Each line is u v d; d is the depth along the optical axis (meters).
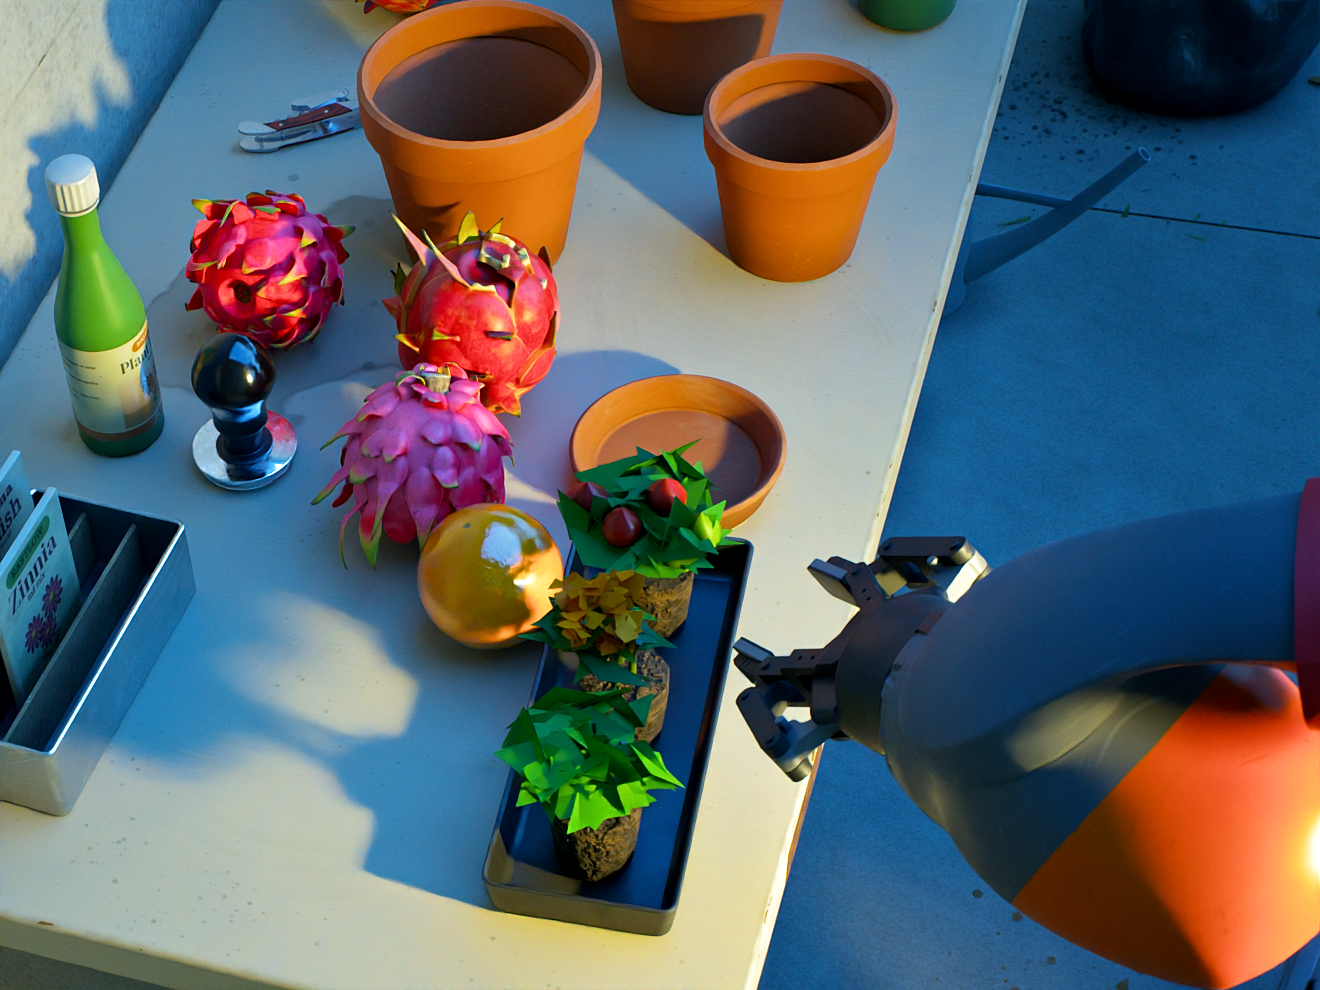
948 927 2.165
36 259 1.646
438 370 1.395
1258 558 0.837
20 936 1.307
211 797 1.331
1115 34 2.759
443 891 1.274
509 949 1.246
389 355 1.539
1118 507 2.455
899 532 2.467
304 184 1.657
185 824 1.321
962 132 1.613
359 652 1.385
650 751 1.192
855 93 1.514
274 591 1.422
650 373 1.502
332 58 1.744
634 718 1.215
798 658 1.153
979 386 2.585
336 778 1.329
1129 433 2.517
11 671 1.337
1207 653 0.838
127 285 1.431
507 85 1.569
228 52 1.763
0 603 1.301
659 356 1.510
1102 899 0.893
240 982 1.262
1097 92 2.868
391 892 1.277
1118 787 0.879
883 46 1.680
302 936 1.266
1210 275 2.651
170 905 1.288
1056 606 0.880
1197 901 0.877
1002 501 2.478
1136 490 2.466
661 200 1.604
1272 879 0.872
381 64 1.532
